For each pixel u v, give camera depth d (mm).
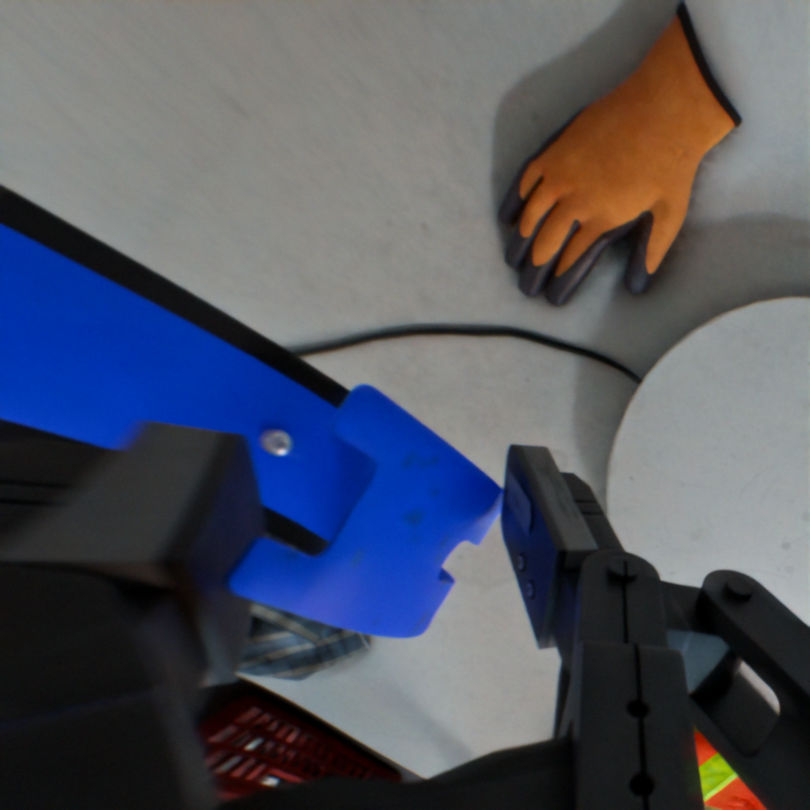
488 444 464
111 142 374
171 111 369
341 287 398
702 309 447
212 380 139
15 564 59
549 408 460
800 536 487
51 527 62
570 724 67
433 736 565
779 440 452
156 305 133
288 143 371
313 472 156
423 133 371
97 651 52
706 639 89
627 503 455
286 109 367
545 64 366
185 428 80
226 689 1136
